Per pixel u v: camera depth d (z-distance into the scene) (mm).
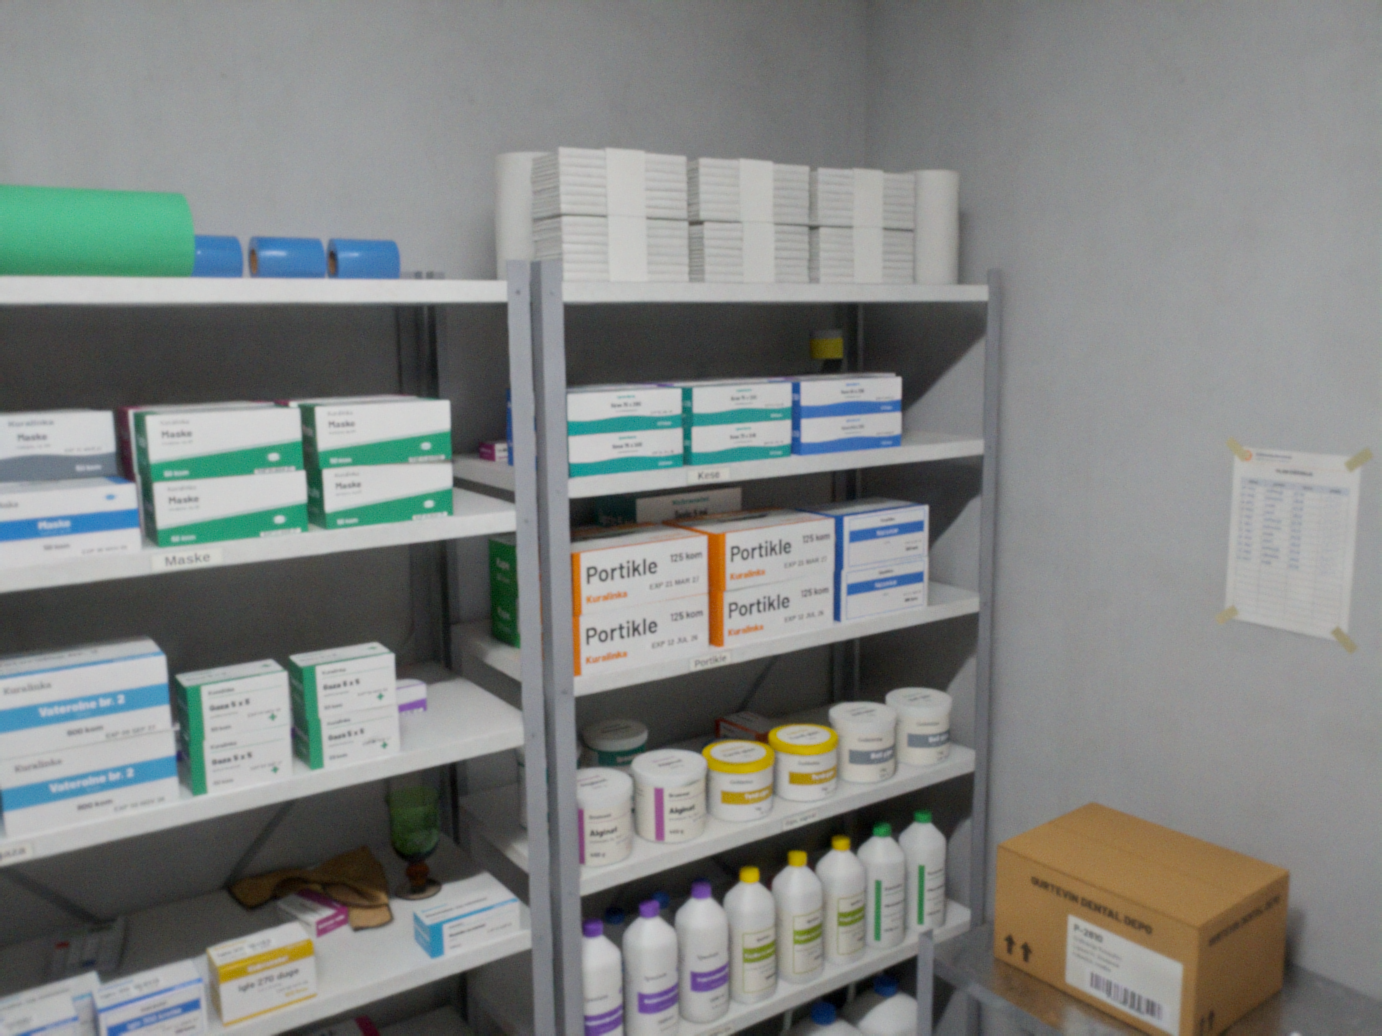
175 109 1873
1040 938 1952
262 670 1644
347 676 1686
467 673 2288
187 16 1866
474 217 2177
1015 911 1987
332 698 1679
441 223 2143
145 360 1896
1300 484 1929
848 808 2275
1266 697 2019
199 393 1948
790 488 2684
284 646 2081
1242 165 1957
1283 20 1878
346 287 1605
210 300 1510
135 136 1846
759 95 2499
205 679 1605
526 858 2030
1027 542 2410
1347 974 1951
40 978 1780
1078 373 2266
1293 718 1983
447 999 2334
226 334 1960
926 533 2315
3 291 1381
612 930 2174
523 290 1749
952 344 2523
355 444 1650
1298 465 1929
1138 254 2134
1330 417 1881
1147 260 2120
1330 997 1904
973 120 2414
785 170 2008
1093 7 2158
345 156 2032
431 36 2089
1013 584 2452
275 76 1951
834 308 2689
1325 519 1901
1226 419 2027
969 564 2547
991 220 2402
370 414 1656
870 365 2737
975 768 2465
